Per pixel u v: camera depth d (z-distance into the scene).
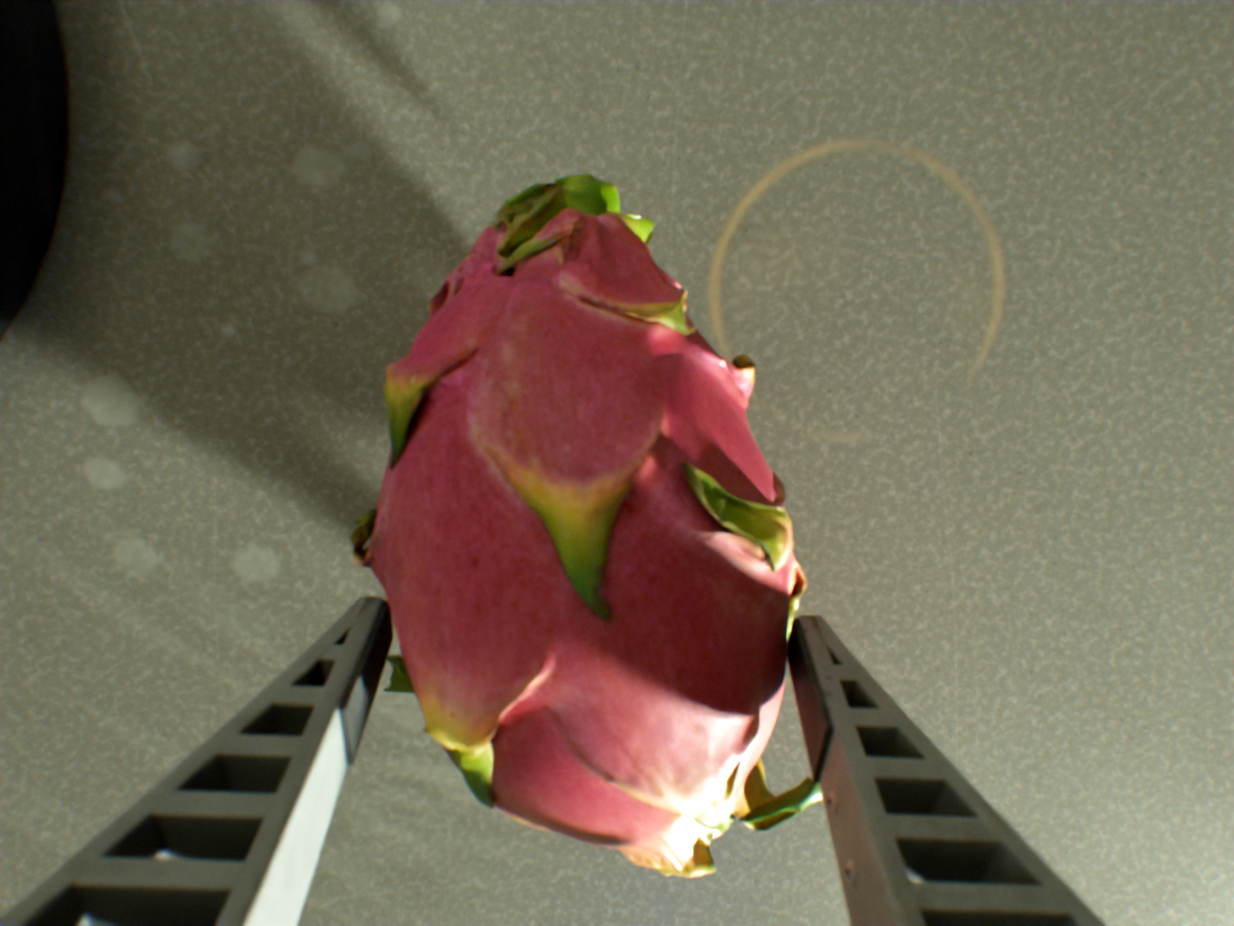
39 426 0.185
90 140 0.177
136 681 0.195
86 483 0.188
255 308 0.183
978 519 0.197
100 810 0.199
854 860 0.109
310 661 0.126
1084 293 0.190
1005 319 0.190
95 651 0.194
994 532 0.197
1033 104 0.183
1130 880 0.213
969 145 0.184
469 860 0.205
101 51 0.174
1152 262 0.189
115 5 0.173
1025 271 0.188
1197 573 0.201
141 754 0.198
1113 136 0.185
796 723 0.203
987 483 0.195
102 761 0.198
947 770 0.115
